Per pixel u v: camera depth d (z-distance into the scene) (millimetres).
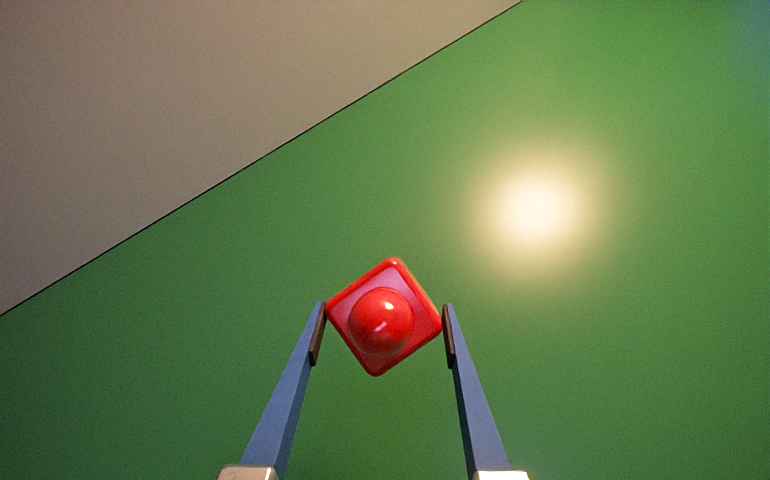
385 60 444
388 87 465
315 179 399
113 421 290
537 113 417
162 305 338
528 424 262
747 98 398
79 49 254
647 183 355
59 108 270
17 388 311
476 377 135
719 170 355
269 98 377
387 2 389
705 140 375
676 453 245
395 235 353
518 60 468
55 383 310
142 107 305
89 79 269
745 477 235
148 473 269
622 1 511
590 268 317
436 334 163
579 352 283
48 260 343
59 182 304
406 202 371
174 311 334
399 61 460
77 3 238
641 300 299
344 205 377
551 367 279
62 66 254
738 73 419
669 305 294
